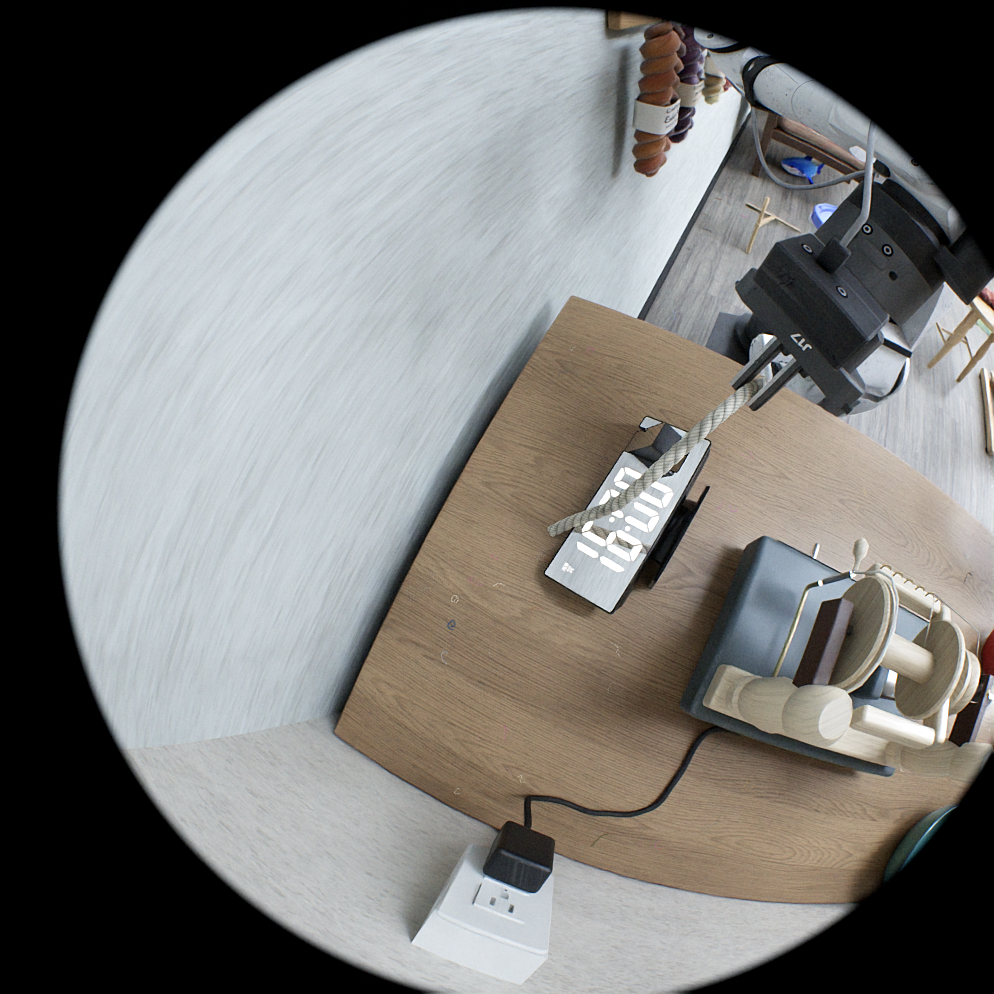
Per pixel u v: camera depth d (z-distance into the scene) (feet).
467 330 1.366
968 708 0.735
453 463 1.761
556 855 1.228
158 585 0.570
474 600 1.477
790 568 1.278
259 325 0.614
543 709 1.376
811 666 0.797
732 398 1.029
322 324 0.771
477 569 1.505
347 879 0.631
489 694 1.392
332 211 0.617
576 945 0.690
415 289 1.005
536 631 1.446
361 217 0.696
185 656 0.677
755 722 0.875
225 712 0.853
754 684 0.958
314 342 0.776
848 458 1.578
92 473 0.364
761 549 1.300
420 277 0.996
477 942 0.517
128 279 0.302
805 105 0.629
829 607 0.840
